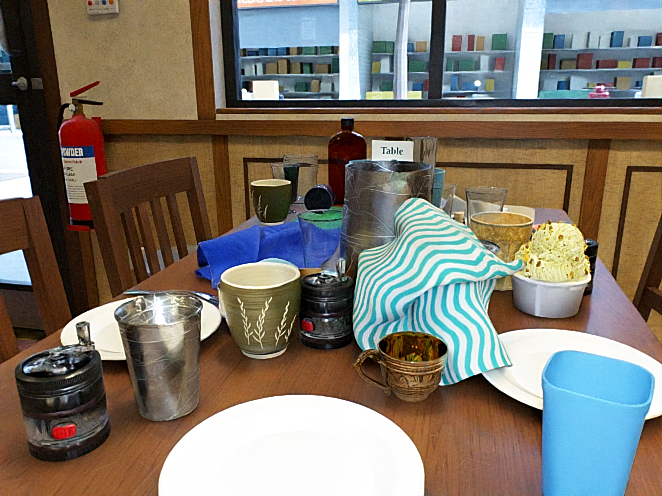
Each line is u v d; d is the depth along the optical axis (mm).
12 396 532
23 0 2011
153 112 2010
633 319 694
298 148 1909
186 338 472
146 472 424
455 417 491
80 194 1961
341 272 608
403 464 387
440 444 454
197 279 856
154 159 2058
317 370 576
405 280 539
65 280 2316
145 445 456
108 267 1062
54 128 2123
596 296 771
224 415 444
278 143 1922
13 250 851
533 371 557
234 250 844
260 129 1905
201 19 1865
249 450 418
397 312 552
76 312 2345
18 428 481
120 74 2001
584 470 352
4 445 458
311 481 384
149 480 415
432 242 555
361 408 452
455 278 529
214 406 512
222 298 584
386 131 1801
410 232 576
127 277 1084
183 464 388
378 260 598
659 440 457
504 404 511
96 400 447
